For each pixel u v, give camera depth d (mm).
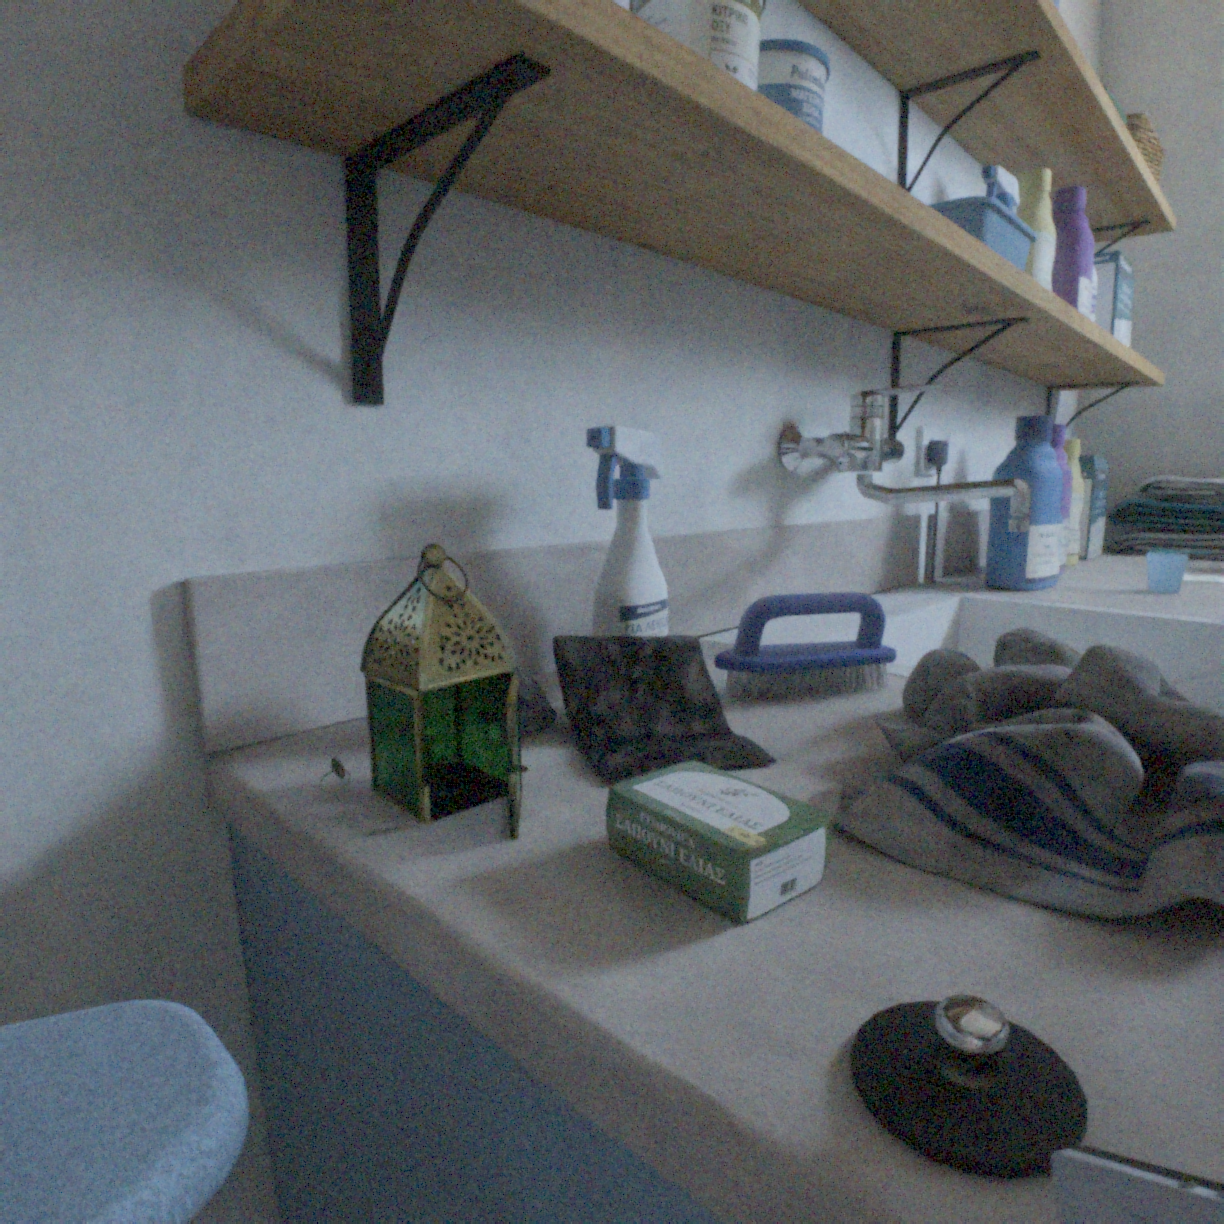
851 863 362
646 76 422
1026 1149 194
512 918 317
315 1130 489
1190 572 1490
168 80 444
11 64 387
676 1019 256
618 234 710
